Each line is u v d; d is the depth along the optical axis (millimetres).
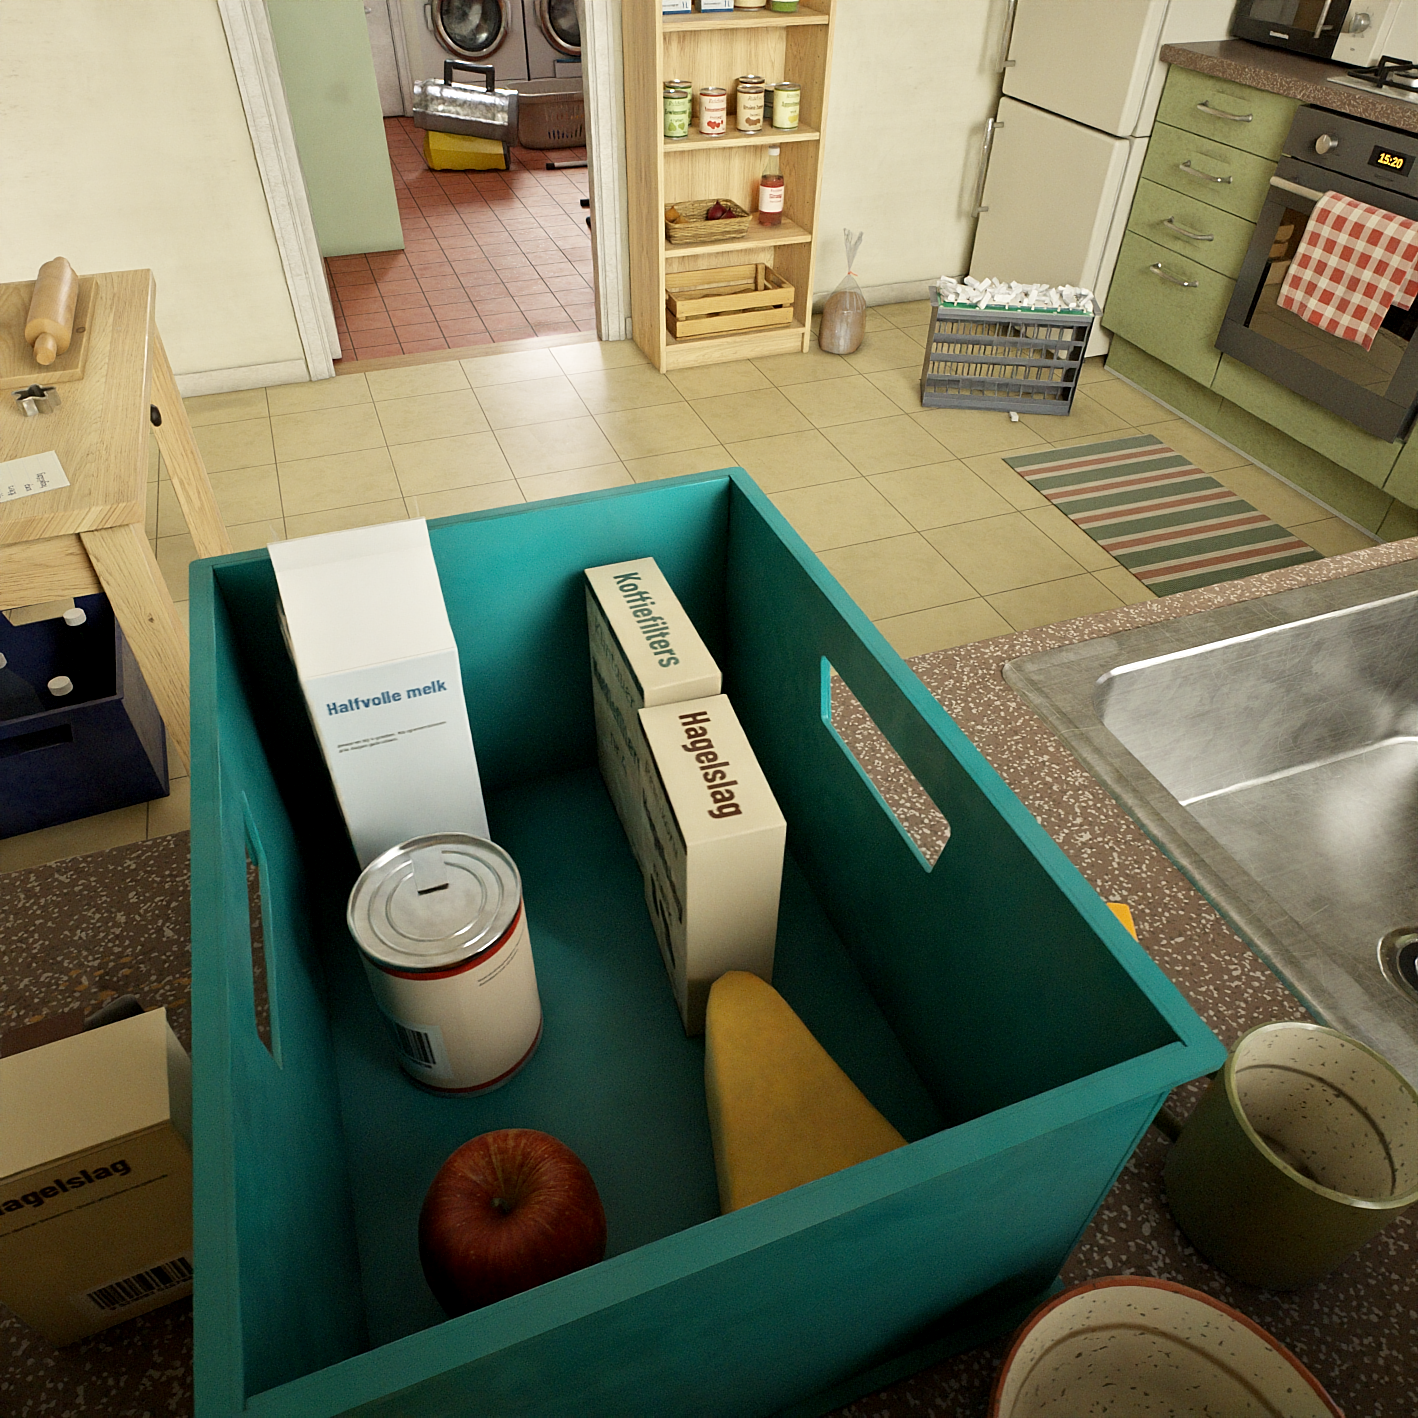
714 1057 450
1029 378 3323
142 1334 433
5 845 1810
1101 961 347
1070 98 3044
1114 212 3067
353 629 463
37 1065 381
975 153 3553
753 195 3341
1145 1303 390
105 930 585
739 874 456
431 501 2701
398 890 469
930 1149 290
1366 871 849
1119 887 618
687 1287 290
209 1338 252
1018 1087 422
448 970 439
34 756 1754
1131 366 3276
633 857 621
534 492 2743
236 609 522
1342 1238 407
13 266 2786
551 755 662
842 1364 400
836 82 3242
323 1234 384
